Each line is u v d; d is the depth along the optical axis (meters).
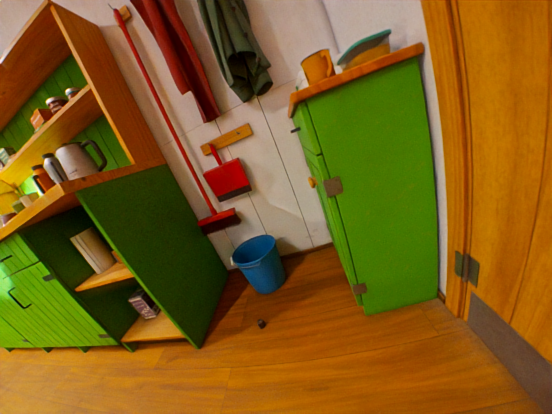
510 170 0.269
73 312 0.838
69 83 0.933
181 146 0.967
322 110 0.434
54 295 0.804
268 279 0.964
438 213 0.507
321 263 1.058
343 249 0.583
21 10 0.809
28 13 0.813
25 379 1.013
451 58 0.292
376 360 0.531
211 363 0.741
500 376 0.367
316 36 0.761
